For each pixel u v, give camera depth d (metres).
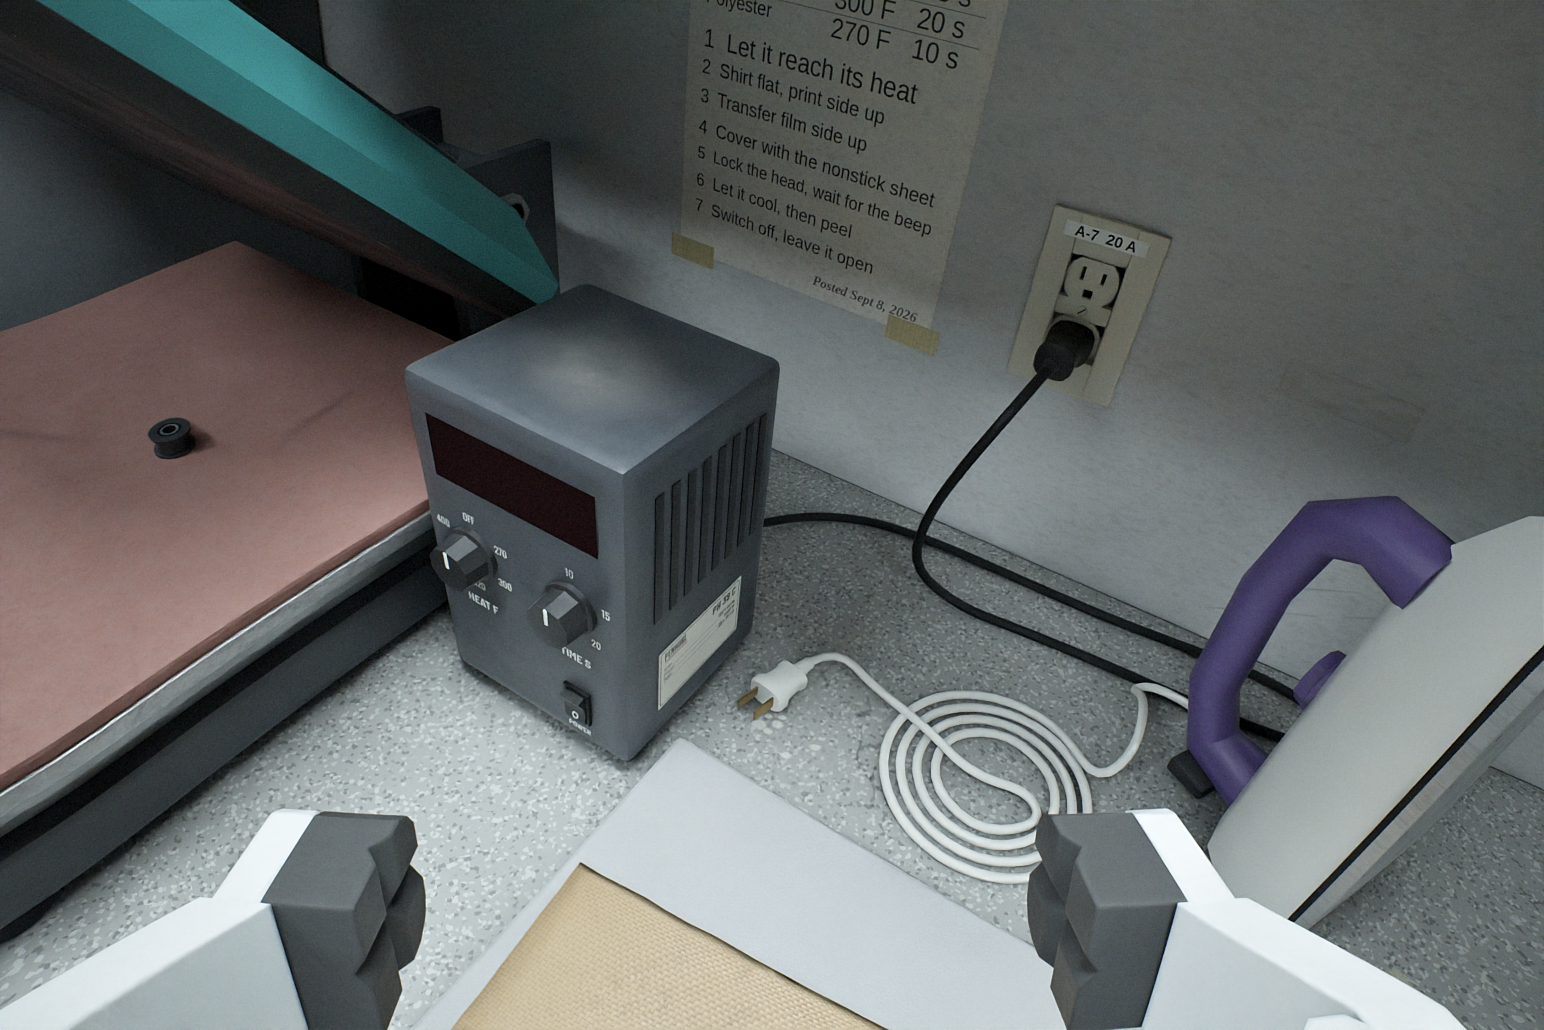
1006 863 0.472
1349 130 0.434
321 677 0.494
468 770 0.488
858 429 0.701
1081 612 0.633
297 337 0.598
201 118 0.299
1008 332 0.593
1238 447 0.551
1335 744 0.403
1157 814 0.099
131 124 0.345
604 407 0.394
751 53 0.589
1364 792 0.386
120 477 0.471
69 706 0.354
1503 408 0.455
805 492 0.711
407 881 0.099
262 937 0.080
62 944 0.387
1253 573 0.459
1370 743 0.385
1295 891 0.420
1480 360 0.451
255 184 0.374
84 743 0.353
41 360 0.551
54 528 0.434
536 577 0.434
